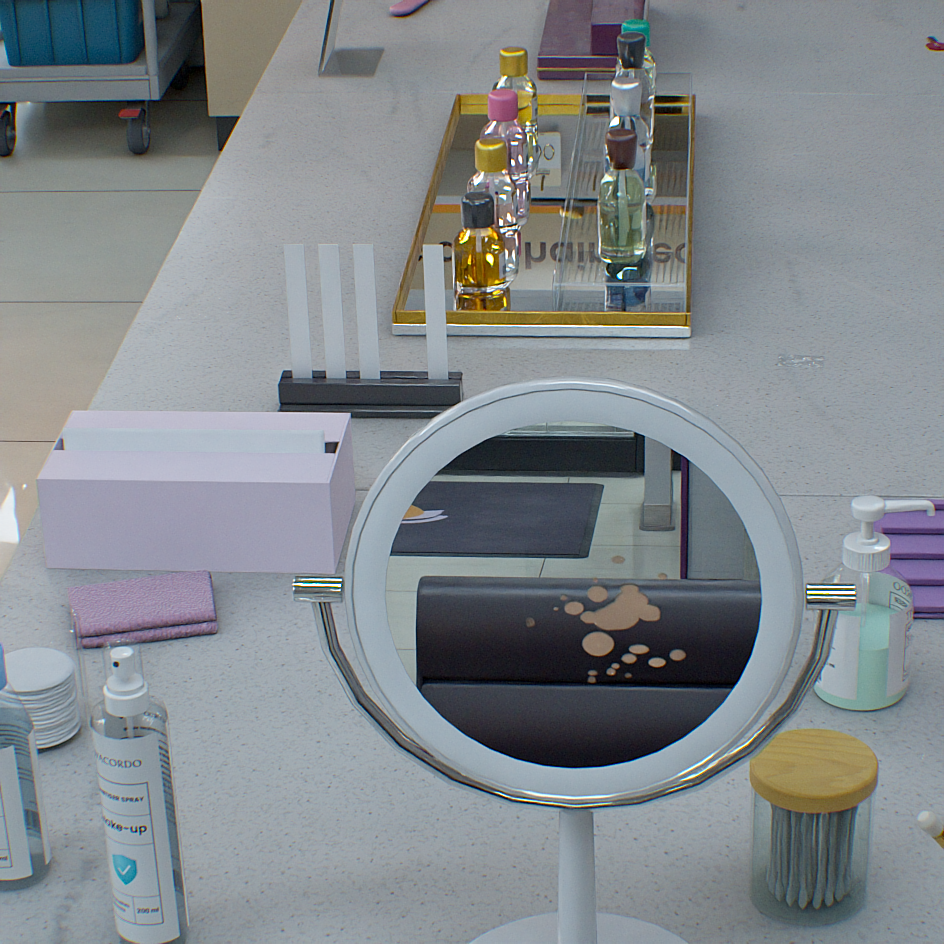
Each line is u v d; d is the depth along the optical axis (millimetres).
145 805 1447
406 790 1649
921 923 1502
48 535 1917
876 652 1697
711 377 2209
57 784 1662
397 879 1560
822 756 1496
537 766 1342
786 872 1519
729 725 1325
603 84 2943
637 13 2954
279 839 1602
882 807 1614
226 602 1877
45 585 1906
